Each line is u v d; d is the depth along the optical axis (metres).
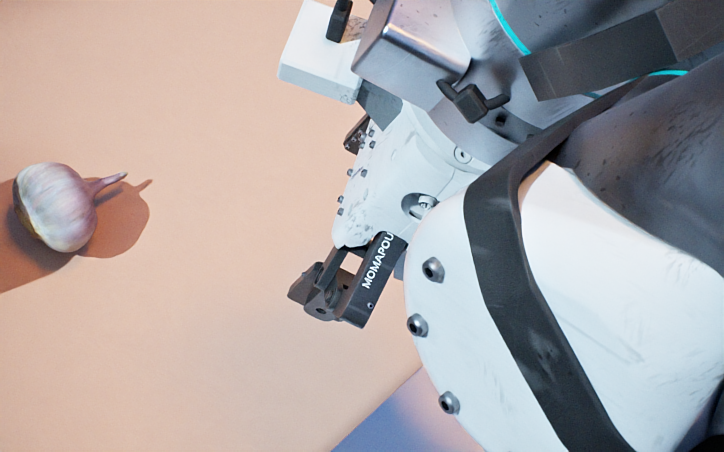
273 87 0.957
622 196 0.379
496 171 0.404
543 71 0.516
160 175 0.923
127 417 0.846
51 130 0.936
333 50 0.639
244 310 0.881
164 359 0.864
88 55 0.964
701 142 0.357
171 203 0.914
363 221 0.663
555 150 0.418
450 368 0.440
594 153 0.396
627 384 0.380
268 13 0.985
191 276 0.890
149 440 0.840
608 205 0.384
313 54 0.636
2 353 0.863
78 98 0.948
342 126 0.945
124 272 0.890
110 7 0.983
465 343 0.428
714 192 0.350
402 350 0.872
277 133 0.941
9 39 0.968
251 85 0.957
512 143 0.577
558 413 0.399
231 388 0.857
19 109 0.943
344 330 0.877
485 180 0.404
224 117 0.945
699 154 0.356
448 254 0.414
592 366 0.387
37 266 0.890
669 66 0.455
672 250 0.364
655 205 0.368
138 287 0.886
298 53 0.635
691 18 0.443
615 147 0.387
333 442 0.844
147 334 0.872
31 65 0.959
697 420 0.389
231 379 0.860
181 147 0.933
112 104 0.947
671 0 0.480
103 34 0.973
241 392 0.856
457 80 0.555
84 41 0.969
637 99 0.398
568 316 0.385
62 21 0.976
